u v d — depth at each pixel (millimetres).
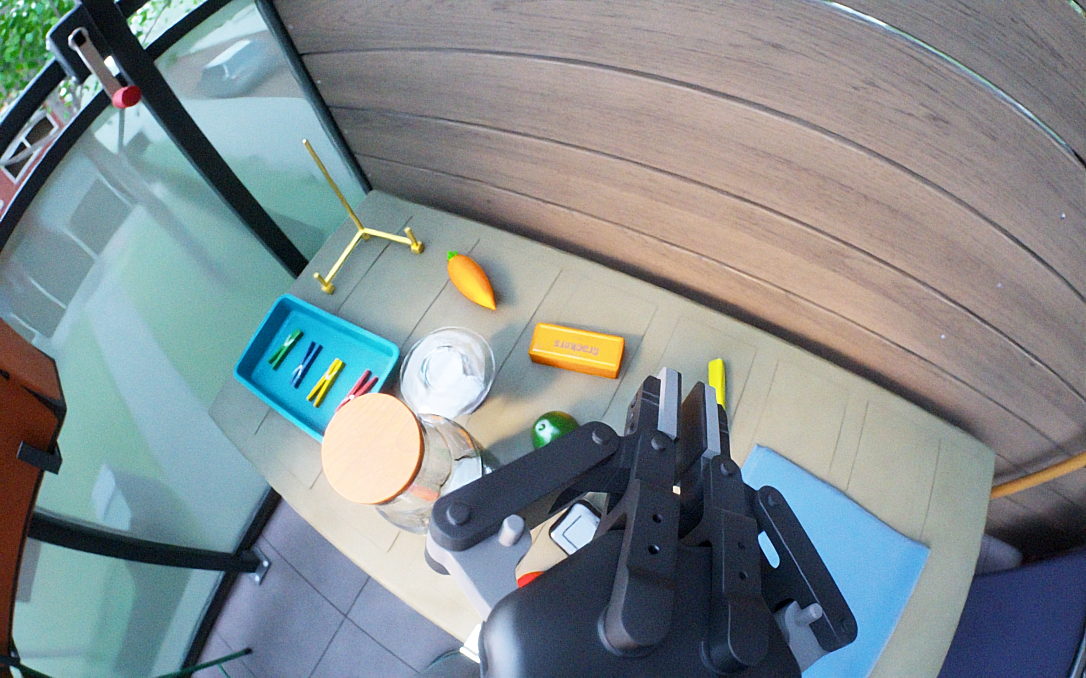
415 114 611
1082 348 207
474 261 630
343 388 561
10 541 208
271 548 989
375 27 460
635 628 70
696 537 109
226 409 580
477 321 580
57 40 177
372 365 571
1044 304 235
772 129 342
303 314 629
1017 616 324
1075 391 245
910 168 273
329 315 577
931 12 152
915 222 311
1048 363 267
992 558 632
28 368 267
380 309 615
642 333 538
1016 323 282
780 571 102
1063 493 339
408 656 832
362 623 878
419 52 477
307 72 610
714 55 311
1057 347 243
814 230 412
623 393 508
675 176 471
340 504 490
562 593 82
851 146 303
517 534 91
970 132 201
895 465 403
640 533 91
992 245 255
